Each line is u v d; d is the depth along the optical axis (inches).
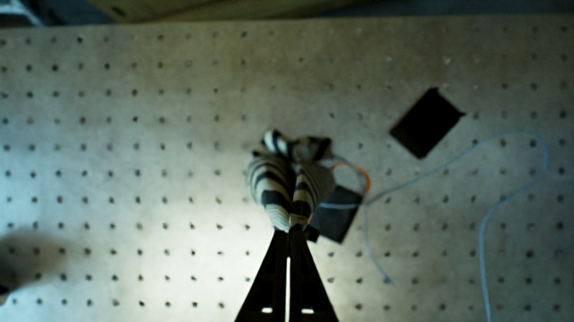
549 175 20.70
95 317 22.43
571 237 20.81
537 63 20.43
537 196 20.79
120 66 21.59
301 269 3.83
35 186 22.21
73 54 21.69
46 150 22.06
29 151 22.12
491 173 20.85
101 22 51.44
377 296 21.52
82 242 22.24
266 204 7.41
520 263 21.02
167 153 21.71
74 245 22.27
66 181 22.10
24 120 22.04
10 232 22.43
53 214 22.24
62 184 22.12
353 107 21.05
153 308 22.22
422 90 20.82
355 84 20.98
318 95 21.11
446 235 21.15
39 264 22.44
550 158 20.65
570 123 20.51
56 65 22.01
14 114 22.05
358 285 21.54
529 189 20.79
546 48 20.37
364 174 20.54
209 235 21.83
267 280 3.67
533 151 20.68
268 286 3.69
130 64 21.56
